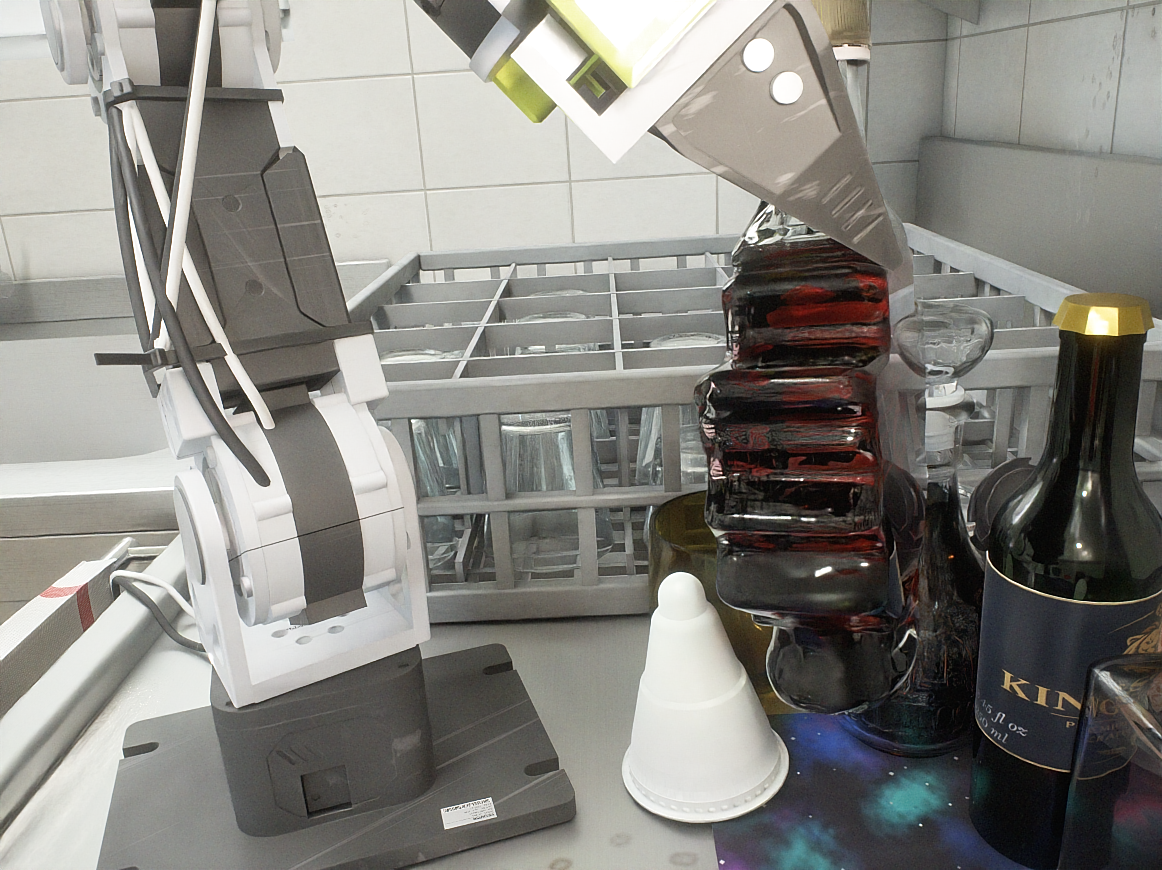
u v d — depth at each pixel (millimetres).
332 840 366
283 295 350
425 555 524
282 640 380
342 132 1297
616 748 424
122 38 336
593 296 770
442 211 1329
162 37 342
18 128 1303
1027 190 965
